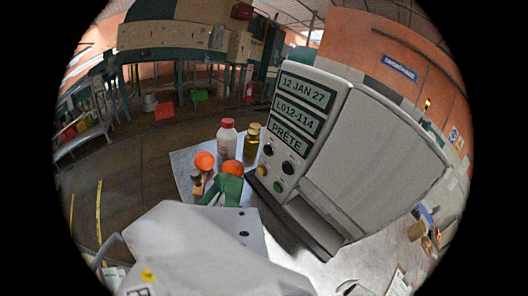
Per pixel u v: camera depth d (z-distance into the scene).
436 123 0.698
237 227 0.093
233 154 0.389
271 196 0.309
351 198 0.150
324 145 0.169
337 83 0.126
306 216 0.195
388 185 0.103
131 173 1.012
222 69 7.669
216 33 1.716
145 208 0.816
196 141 1.729
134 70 3.797
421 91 0.814
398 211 0.089
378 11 1.812
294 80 0.167
